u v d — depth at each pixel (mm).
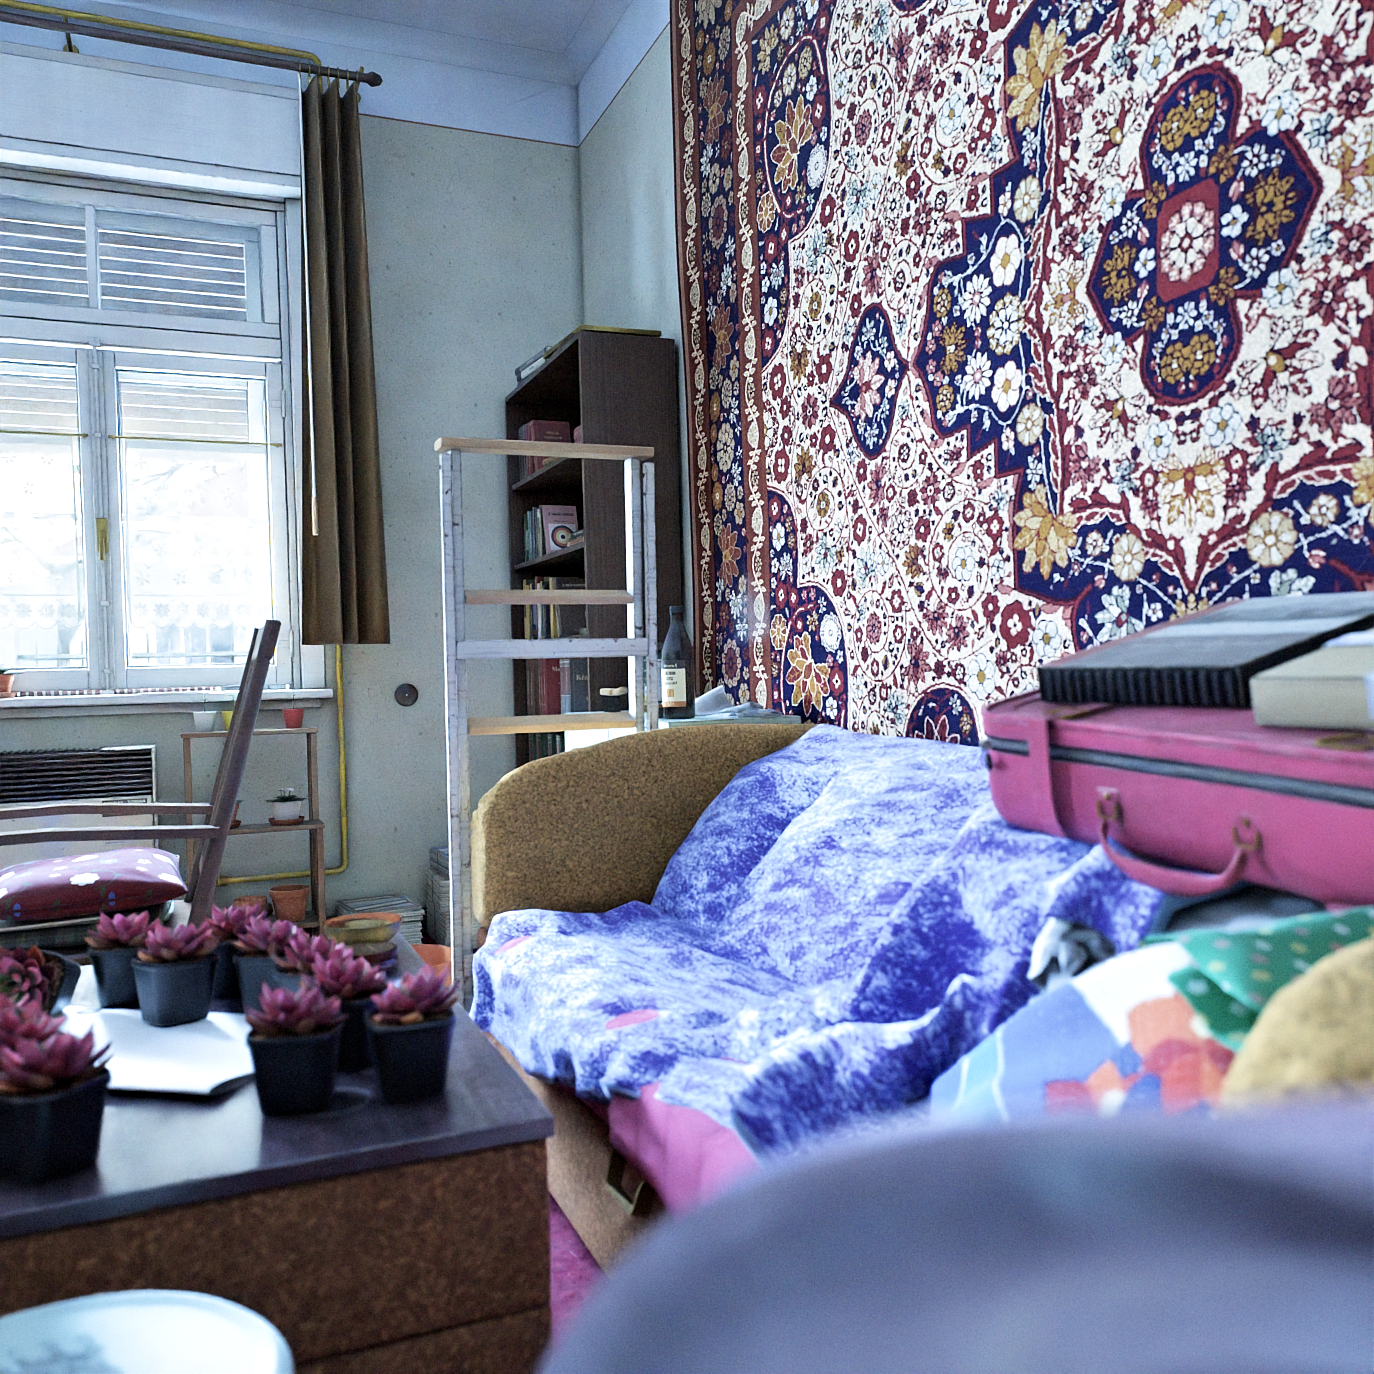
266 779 4132
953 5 2331
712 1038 1521
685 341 3601
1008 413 2211
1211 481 1774
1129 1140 208
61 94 3782
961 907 1387
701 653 3572
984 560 2290
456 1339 1173
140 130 3867
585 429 3571
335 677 4216
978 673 2322
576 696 3932
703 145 3450
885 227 2564
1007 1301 235
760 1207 284
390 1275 1149
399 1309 1152
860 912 1685
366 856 4261
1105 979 946
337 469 4049
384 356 4274
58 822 3676
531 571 4436
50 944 2340
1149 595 1897
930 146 2402
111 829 2318
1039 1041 984
